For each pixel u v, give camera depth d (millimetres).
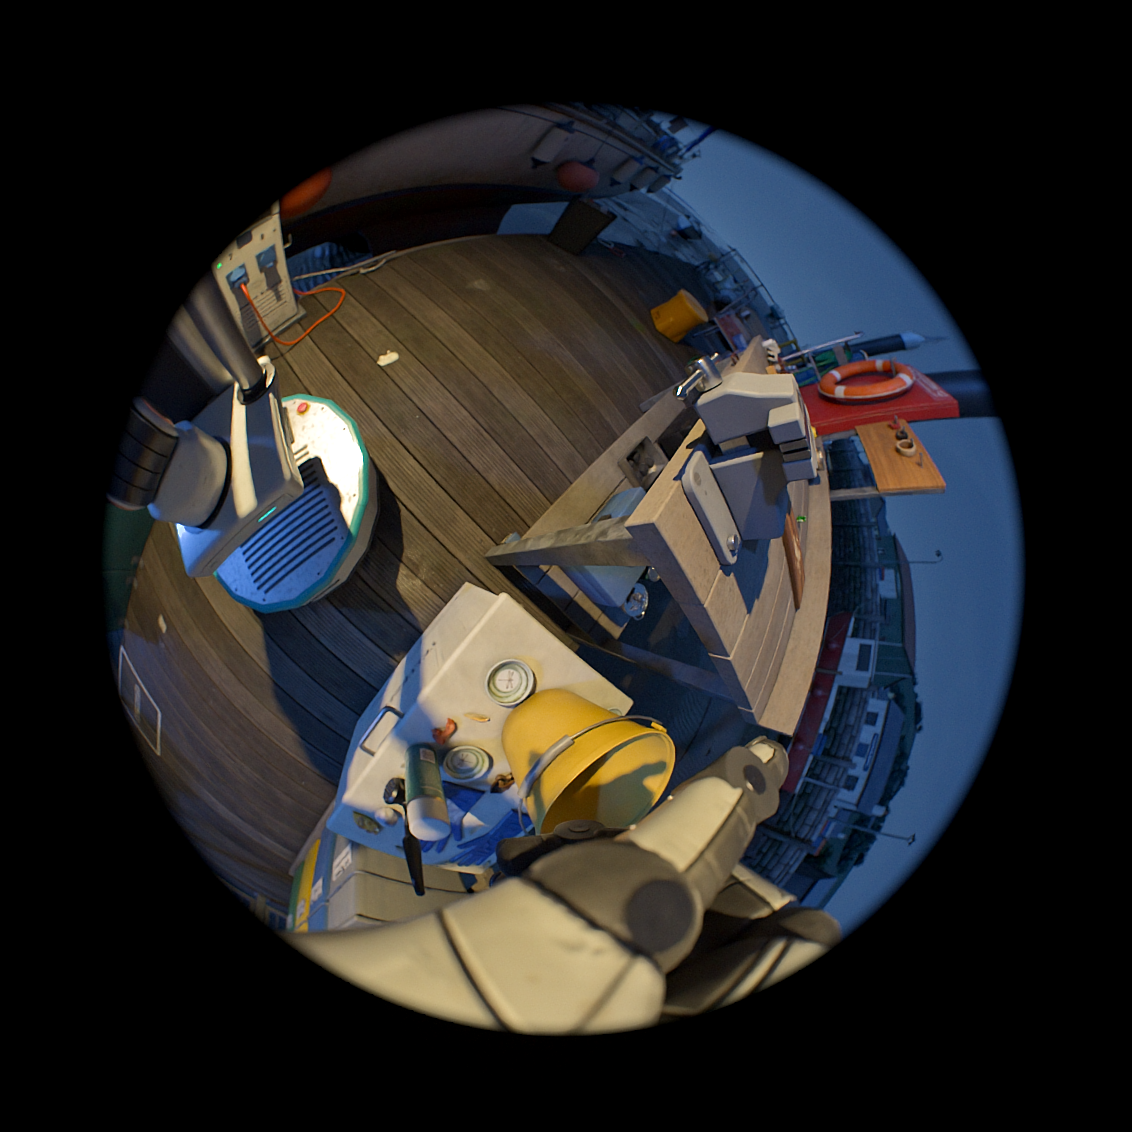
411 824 205
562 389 1125
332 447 481
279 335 382
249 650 474
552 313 1081
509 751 399
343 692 683
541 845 59
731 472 218
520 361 1008
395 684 638
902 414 361
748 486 214
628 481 985
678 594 269
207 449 106
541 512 1086
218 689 345
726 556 251
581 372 1182
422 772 304
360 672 726
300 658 601
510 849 56
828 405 789
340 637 695
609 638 930
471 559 945
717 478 235
